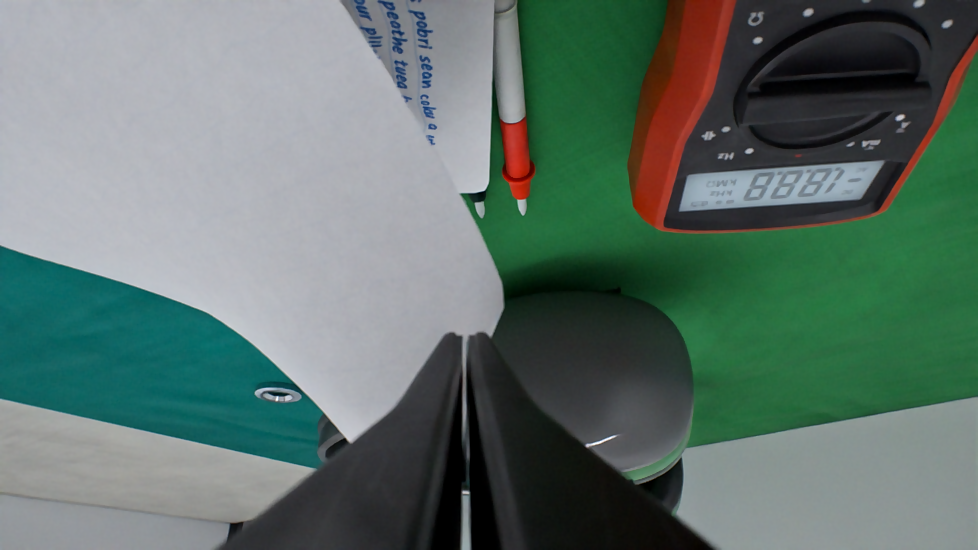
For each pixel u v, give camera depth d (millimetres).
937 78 144
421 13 155
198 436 523
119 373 399
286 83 90
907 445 476
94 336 351
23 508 715
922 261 294
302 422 494
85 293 308
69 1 93
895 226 268
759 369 410
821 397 460
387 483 55
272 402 452
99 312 326
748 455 542
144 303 318
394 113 89
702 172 172
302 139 95
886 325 354
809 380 429
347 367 113
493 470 58
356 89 88
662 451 252
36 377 403
